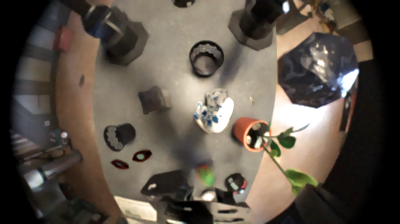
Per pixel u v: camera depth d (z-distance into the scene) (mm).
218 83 336
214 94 262
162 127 355
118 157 372
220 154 380
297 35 972
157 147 367
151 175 389
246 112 356
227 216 106
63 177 1273
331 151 1388
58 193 1106
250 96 347
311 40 550
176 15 285
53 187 1022
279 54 1033
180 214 122
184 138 364
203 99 344
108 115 339
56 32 568
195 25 296
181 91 337
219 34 305
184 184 298
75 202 1205
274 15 189
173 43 306
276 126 1196
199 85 335
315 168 1422
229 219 115
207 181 304
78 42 859
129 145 363
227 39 309
